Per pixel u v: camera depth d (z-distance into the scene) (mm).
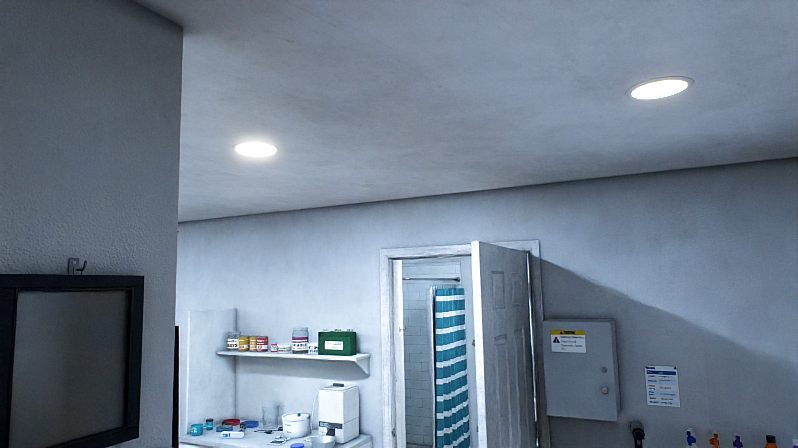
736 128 2048
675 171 2781
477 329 2235
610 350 2605
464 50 1321
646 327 2772
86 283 910
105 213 977
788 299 2512
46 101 895
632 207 2858
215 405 3791
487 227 3213
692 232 2719
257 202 3520
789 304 2508
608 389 2593
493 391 2302
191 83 1492
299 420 3413
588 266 2930
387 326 3441
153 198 1073
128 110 1036
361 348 3525
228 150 2208
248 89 1545
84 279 908
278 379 3807
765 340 2537
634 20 1188
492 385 2296
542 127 1981
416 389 6003
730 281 2624
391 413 3377
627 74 1495
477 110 1773
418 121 1877
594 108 1779
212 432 3583
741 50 1355
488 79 1509
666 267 2757
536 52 1341
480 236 3228
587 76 1503
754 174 2622
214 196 3264
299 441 3326
